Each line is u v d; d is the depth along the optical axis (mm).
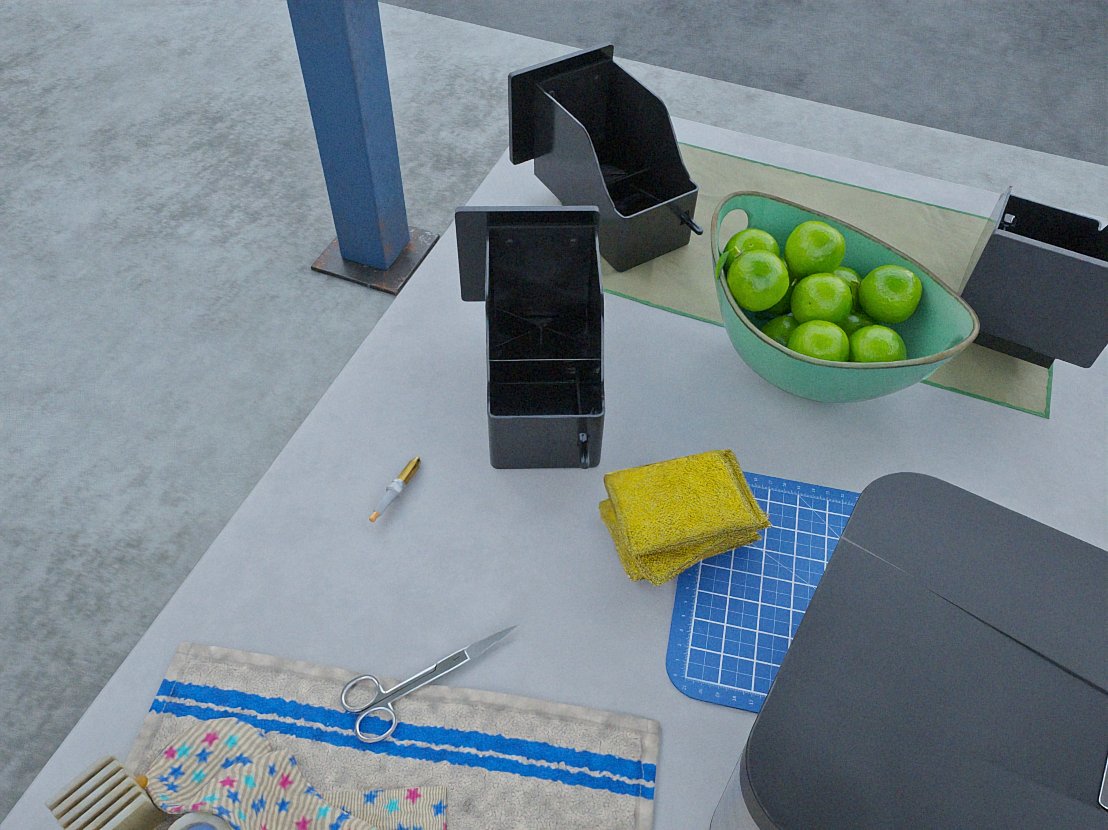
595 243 814
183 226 2185
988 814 481
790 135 2470
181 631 716
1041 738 507
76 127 2426
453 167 2353
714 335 931
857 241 890
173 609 728
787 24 2842
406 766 651
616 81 1011
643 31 2801
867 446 845
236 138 2412
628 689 693
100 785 592
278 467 817
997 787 489
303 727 667
